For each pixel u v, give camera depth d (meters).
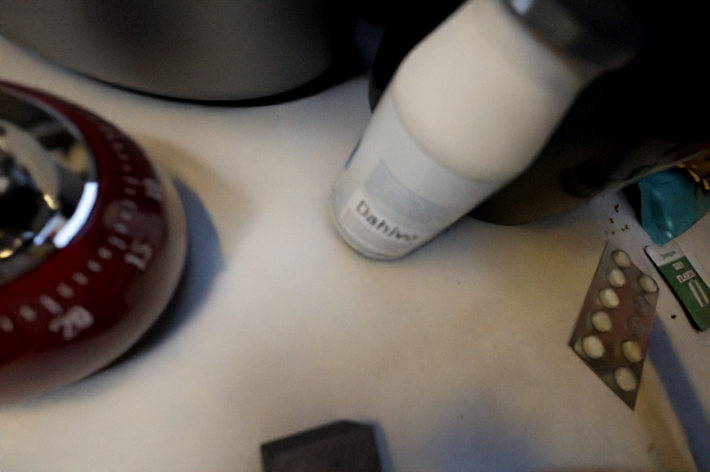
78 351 0.074
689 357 0.194
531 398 0.143
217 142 0.138
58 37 0.107
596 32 0.057
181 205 0.102
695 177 0.222
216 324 0.110
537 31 0.061
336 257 0.137
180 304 0.109
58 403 0.089
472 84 0.072
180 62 0.116
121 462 0.088
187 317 0.108
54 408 0.088
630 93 0.095
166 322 0.105
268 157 0.144
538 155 0.123
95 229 0.071
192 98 0.134
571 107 0.104
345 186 0.120
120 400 0.093
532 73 0.066
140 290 0.081
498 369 0.143
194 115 0.139
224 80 0.128
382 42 0.160
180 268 0.096
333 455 0.083
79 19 0.101
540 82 0.068
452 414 0.127
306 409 0.110
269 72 0.134
